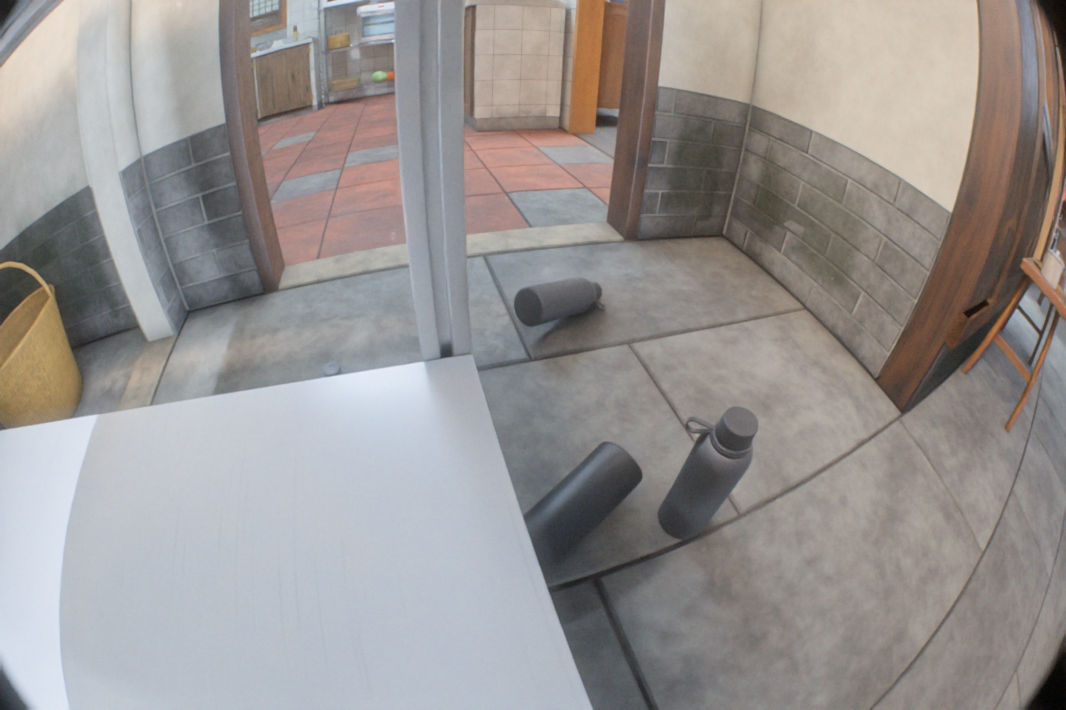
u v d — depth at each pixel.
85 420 0.307
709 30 0.797
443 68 0.258
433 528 0.293
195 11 0.432
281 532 0.272
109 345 0.756
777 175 0.964
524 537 0.291
